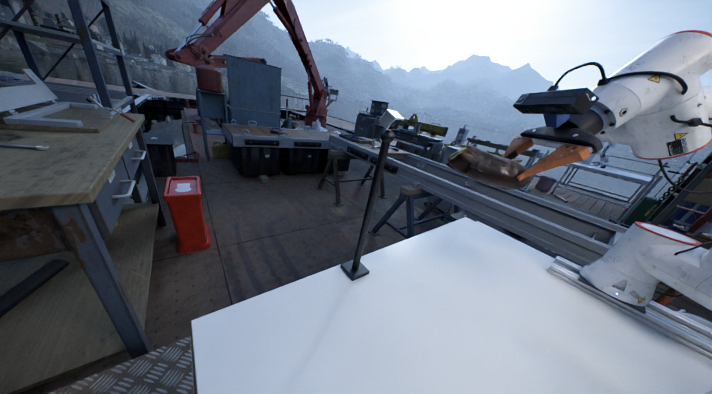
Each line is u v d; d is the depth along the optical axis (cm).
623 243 61.4
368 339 42.0
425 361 40.0
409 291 55.2
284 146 277.7
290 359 36.6
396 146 626.1
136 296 92.7
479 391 37.0
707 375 47.5
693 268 48.9
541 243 115.0
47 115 93.3
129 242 120.0
